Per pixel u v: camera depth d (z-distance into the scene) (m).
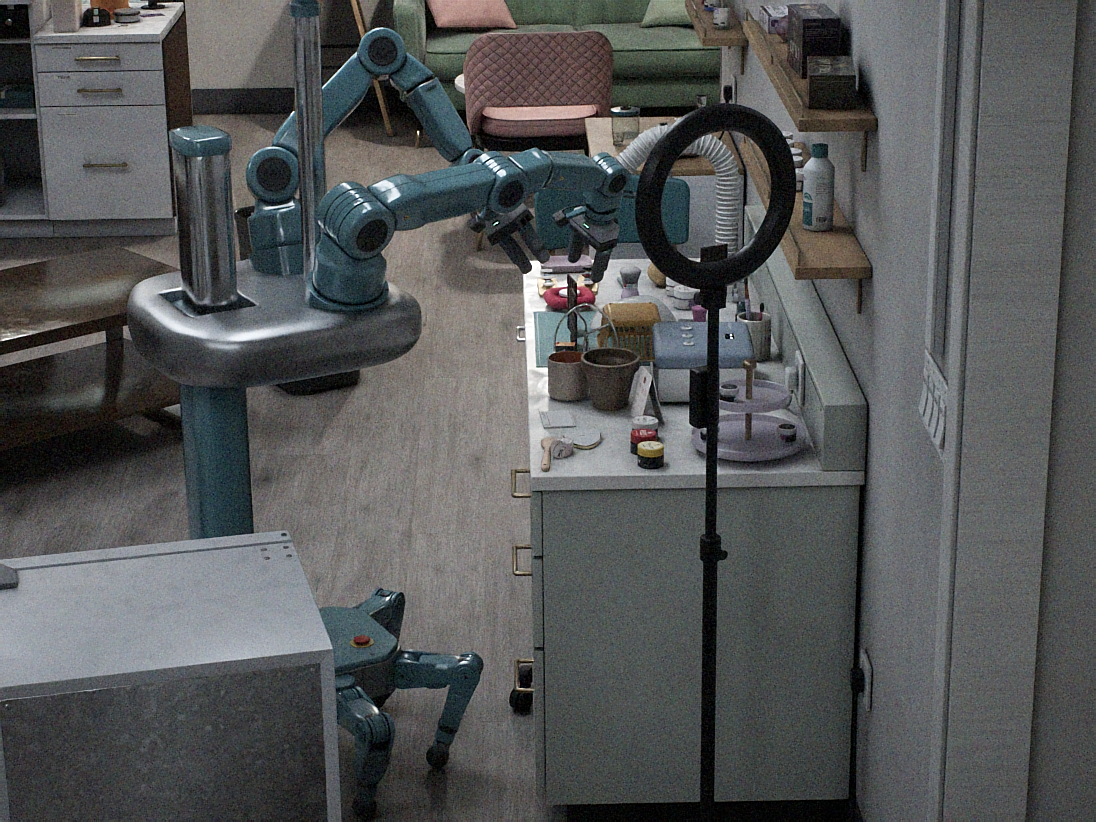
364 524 5.951
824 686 4.300
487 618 5.402
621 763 4.344
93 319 6.143
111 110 8.409
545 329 4.956
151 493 6.172
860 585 4.256
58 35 8.302
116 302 6.287
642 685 4.292
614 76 9.771
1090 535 3.332
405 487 6.192
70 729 3.202
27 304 6.278
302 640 3.286
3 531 5.935
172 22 8.631
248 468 4.415
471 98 8.297
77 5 8.384
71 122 8.420
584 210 4.623
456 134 4.576
